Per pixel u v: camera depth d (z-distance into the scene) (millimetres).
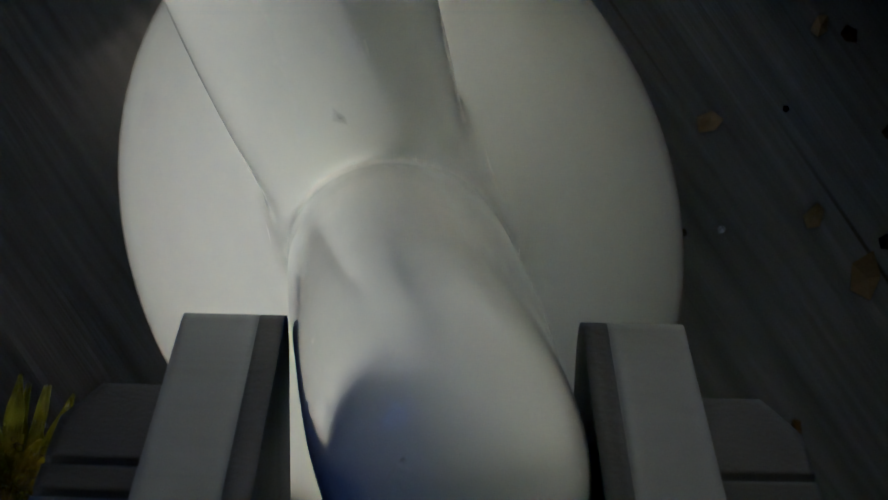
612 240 200
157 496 111
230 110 153
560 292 189
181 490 112
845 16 268
